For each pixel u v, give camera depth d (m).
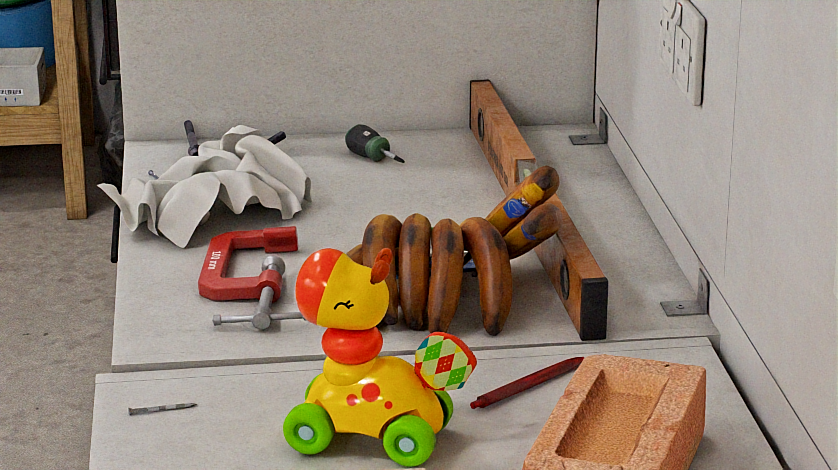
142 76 2.337
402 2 2.338
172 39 2.324
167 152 2.327
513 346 1.851
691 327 1.886
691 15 1.884
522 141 2.184
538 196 1.900
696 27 1.869
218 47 2.334
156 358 1.825
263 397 1.763
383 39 2.353
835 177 1.513
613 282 1.982
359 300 1.611
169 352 1.836
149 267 2.017
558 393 1.763
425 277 1.884
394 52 2.360
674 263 2.026
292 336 1.868
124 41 2.319
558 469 1.506
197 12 2.315
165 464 1.654
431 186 2.226
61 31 4.297
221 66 2.343
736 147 1.787
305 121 2.380
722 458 1.652
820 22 1.533
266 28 2.332
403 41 2.356
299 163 2.293
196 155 2.307
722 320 1.862
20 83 4.362
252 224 2.123
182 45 2.328
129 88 2.340
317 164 2.290
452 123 2.402
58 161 4.804
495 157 2.243
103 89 4.932
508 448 1.672
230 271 2.008
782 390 1.677
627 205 2.173
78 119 4.375
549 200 2.022
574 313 1.881
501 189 2.217
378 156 2.294
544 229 1.846
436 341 1.632
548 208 1.858
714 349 1.876
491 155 2.269
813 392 1.592
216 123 2.369
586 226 2.117
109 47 2.954
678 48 1.935
